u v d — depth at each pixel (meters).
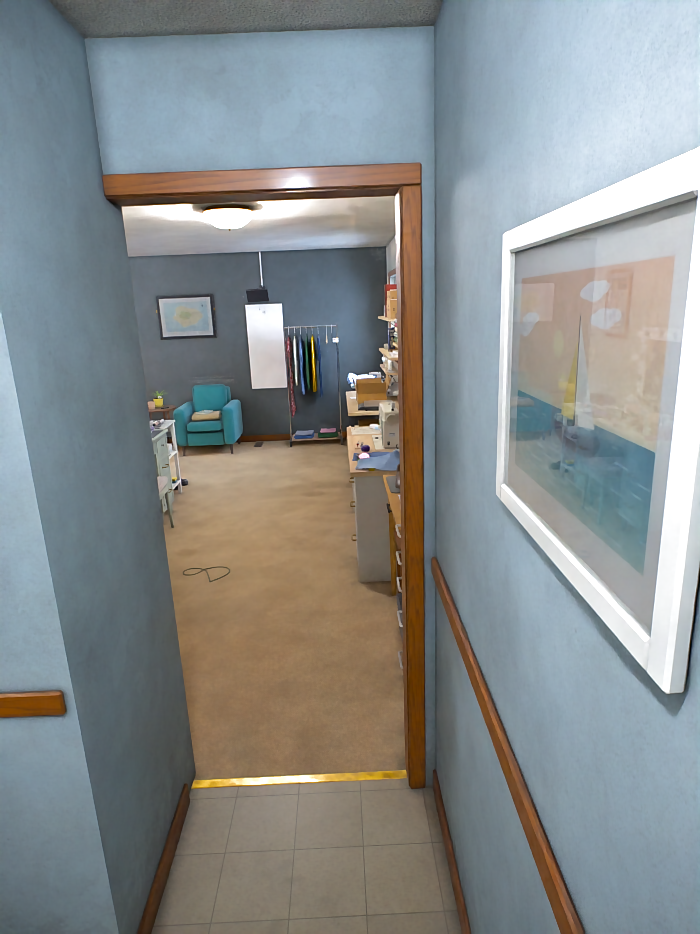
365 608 3.483
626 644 0.573
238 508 5.333
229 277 7.456
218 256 7.388
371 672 2.874
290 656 3.034
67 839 1.426
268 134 1.606
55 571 1.263
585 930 0.770
